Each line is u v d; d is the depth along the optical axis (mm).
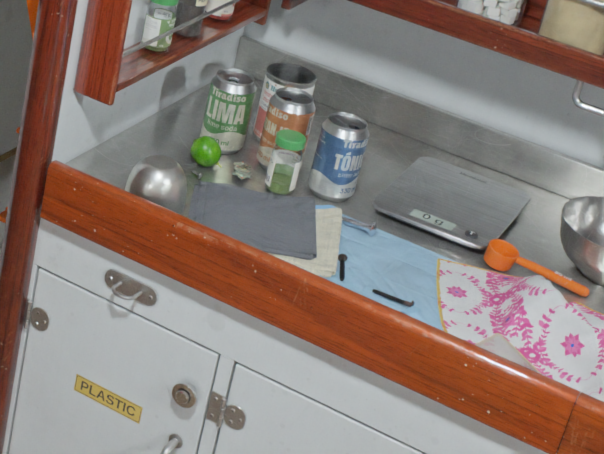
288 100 2196
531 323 1895
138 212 2009
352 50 2425
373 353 1868
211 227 2033
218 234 1959
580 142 2258
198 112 2379
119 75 2099
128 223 2024
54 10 1987
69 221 2081
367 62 2416
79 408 2200
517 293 1945
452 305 1953
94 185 2040
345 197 2163
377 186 2233
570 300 2011
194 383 2066
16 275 2165
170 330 2069
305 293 1898
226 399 2038
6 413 2278
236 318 1994
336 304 1878
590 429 1735
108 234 2049
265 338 1978
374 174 2267
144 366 2107
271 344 1975
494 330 1910
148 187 2039
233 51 2520
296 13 2462
